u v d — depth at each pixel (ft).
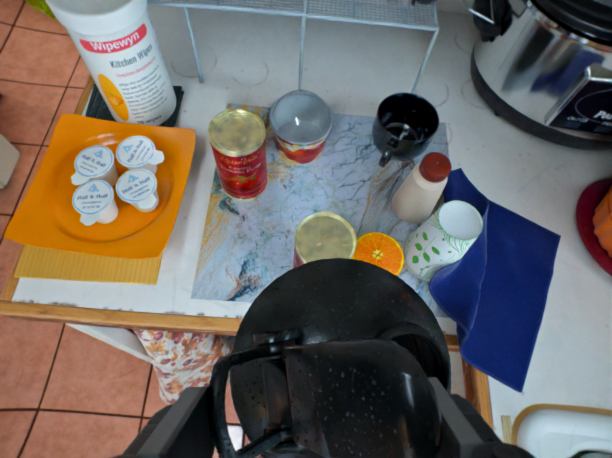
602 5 1.588
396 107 2.044
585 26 1.616
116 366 4.352
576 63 1.708
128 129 1.911
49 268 1.687
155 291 1.690
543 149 2.160
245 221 1.854
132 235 1.689
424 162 1.625
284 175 1.977
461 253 1.580
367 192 1.966
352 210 1.917
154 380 4.319
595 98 1.758
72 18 1.419
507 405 1.588
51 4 1.419
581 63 1.698
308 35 2.415
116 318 1.632
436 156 1.635
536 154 2.142
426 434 0.291
